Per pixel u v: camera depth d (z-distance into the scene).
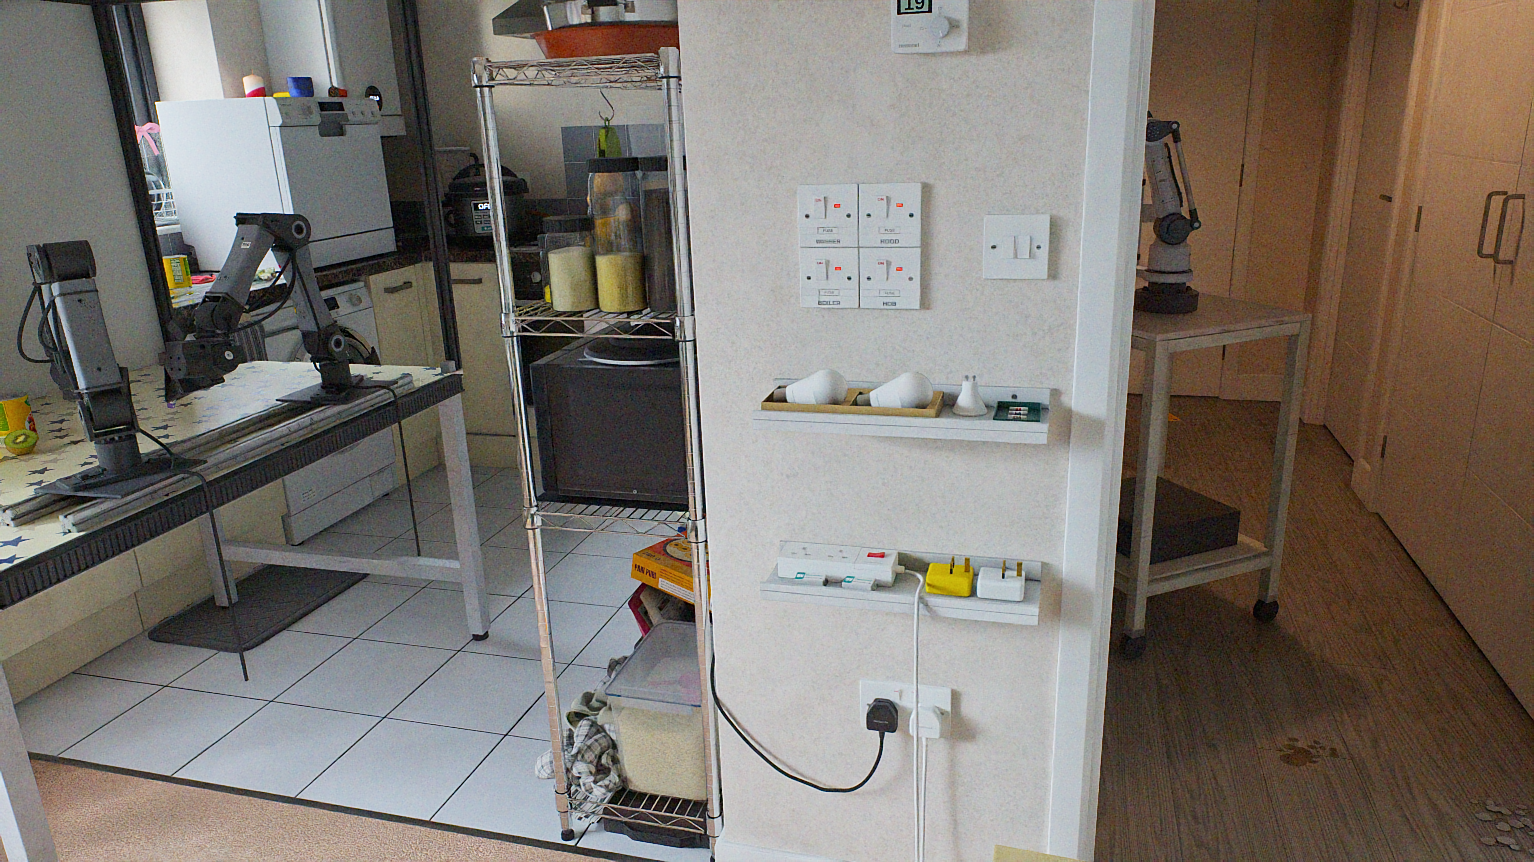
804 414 1.445
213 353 2.038
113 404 1.784
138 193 2.772
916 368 1.509
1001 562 1.553
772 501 1.639
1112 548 1.555
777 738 1.772
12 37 2.446
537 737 2.422
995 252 1.421
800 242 1.491
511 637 2.899
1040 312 1.437
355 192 3.857
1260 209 4.669
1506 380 2.556
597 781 2.029
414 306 4.131
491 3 4.375
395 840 2.089
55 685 2.733
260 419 2.205
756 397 1.593
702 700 1.875
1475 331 2.762
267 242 2.120
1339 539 3.338
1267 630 2.785
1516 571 2.448
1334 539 3.339
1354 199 4.200
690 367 1.686
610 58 1.562
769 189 1.490
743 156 1.486
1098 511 1.482
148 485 1.768
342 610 3.100
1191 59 4.567
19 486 1.894
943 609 1.476
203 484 1.813
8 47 2.438
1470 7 2.914
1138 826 2.050
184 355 1.976
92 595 2.802
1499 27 2.707
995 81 1.364
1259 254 4.725
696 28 1.450
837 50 1.407
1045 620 1.572
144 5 3.879
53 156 2.559
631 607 2.358
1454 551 2.829
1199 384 4.970
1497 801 2.084
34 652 2.686
